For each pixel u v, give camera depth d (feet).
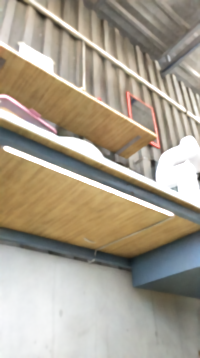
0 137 2.083
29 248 3.796
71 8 7.527
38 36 6.083
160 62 9.503
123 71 7.668
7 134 2.130
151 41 9.086
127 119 5.091
